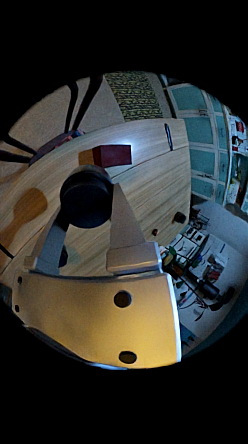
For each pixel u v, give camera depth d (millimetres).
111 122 729
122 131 220
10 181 458
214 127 653
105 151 184
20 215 166
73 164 202
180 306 1558
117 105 636
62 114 454
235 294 1120
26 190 158
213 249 2129
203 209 2286
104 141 212
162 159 339
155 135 275
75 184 79
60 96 307
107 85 422
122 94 560
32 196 173
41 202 193
